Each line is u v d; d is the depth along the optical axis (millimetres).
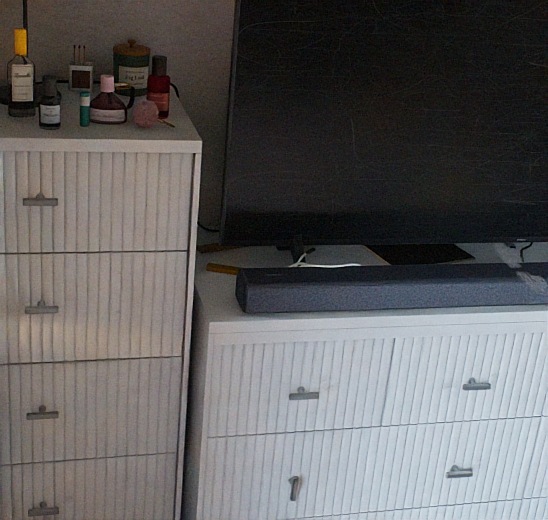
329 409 2075
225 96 2265
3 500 2061
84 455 2067
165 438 2098
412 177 2139
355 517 2217
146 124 1850
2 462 2022
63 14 2100
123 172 1832
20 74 1819
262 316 1945
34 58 2123
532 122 2156
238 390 1998
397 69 2025
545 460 2288
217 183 2349
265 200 2074
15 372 1945
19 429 2001
